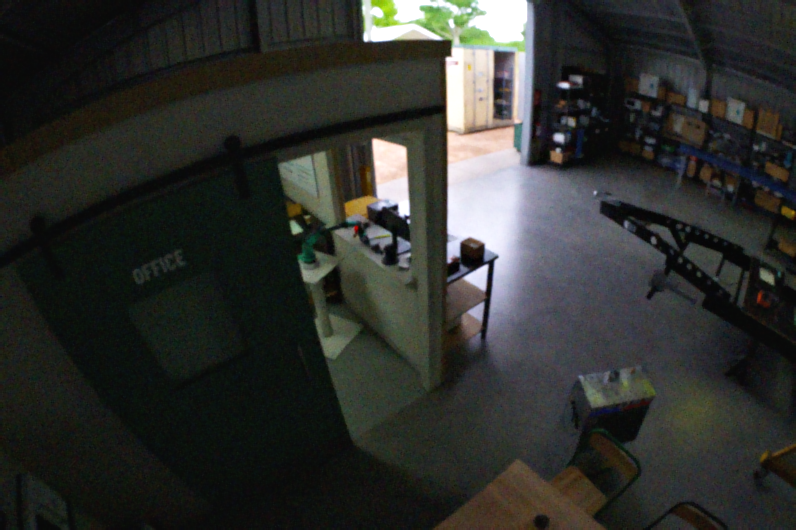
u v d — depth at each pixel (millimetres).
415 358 3030
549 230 5038
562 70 6789
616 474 2089
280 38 3567
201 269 1281
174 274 1213
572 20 6462
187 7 2700
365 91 1430
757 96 5196
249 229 1347
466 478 2238
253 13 3142
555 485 1719
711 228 5069
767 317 2390
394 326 3111
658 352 2991
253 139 1239
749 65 4592
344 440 2391
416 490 2185
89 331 1038
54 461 1060
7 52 1001
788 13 2055
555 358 3088
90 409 1164
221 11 2966
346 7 3833
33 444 958
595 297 3751
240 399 1669
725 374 2595
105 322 1077
